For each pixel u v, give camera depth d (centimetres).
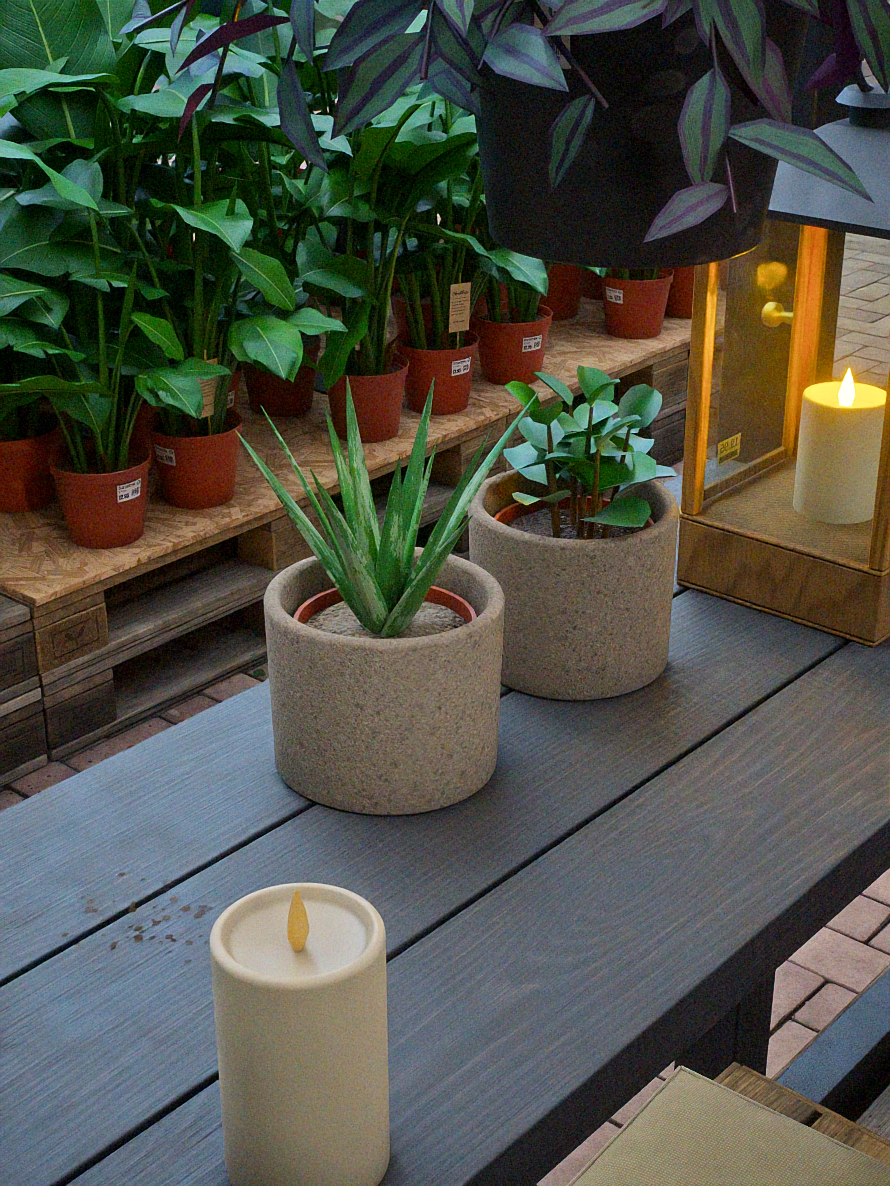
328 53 75.3
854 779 104.1
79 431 294.8
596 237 85.4
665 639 115.1
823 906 96.1
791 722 110.3
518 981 87.0
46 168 241.0
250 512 314.0
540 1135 78.5
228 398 339.5
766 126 66.9
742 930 90.8
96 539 298.2
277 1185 72.1
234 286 340.1
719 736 108.7
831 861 96.4
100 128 301.4
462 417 358.7
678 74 81.0
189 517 311.7
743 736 108.7
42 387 273.6
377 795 99.8
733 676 115.8
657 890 94.0
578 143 70.6
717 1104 154.0
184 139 310.6
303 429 352.4
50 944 89.8
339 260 318.5
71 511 296.9
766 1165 146.6
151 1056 82.0
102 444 295.4
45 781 289.6
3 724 284.5
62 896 93.5
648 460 111.3
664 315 424.1
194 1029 83.7
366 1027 70.2
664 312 408.1
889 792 102.8
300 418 358.3
